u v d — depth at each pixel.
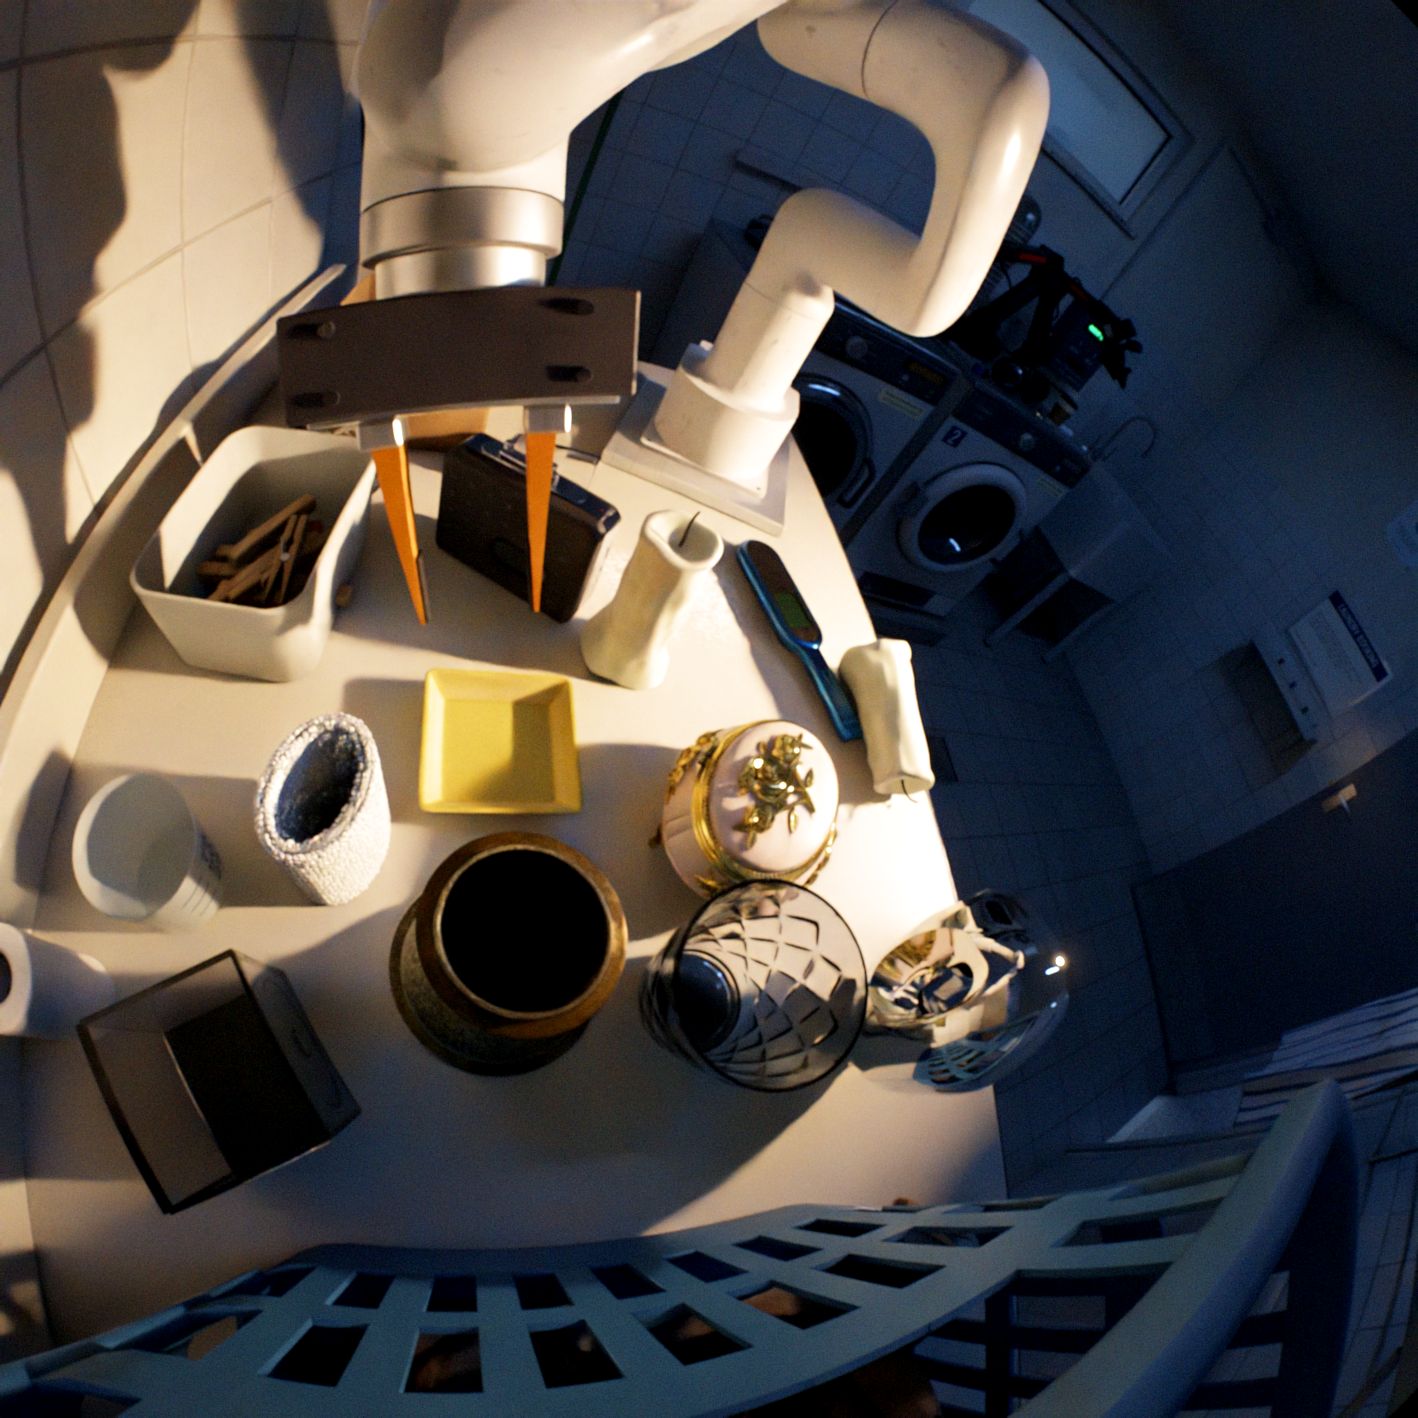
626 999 0.271
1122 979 1.657
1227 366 1.563
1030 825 1.864
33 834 0.160
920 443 1.406
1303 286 1.080
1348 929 0.991
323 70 0.228
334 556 0.270
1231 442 1.727
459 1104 0.213
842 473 1.420
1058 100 0.856
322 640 0.289
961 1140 0.282
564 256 1.340
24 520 0.157
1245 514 1.712
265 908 0.221
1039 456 1.401
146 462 0.243
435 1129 0.202
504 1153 0.207
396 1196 0.176
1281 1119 0.071
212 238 0.235
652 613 0.317
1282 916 1.261
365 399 0.162
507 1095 0.223
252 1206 0.143
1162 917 1.760
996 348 1.475
